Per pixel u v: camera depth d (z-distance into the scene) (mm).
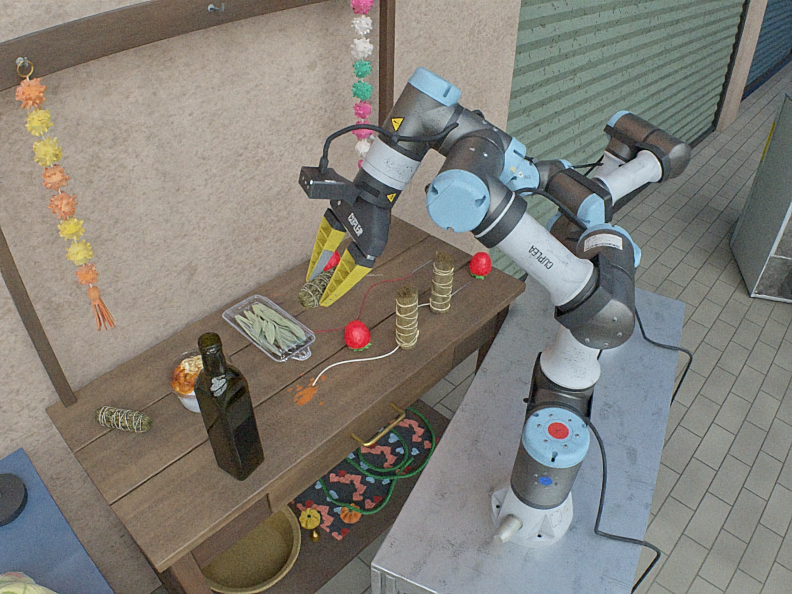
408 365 1075
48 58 688
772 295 2501
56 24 723
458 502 911
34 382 956
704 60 3290
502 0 1451
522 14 1671
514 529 822
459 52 1424
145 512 821
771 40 5177
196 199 1059
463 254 1349
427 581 808
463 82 1494
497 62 1564
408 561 832
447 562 831
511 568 824
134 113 887
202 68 940
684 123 3472
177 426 950
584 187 1005
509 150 672
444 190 580
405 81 1331
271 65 1042
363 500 1458
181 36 882
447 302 1173
